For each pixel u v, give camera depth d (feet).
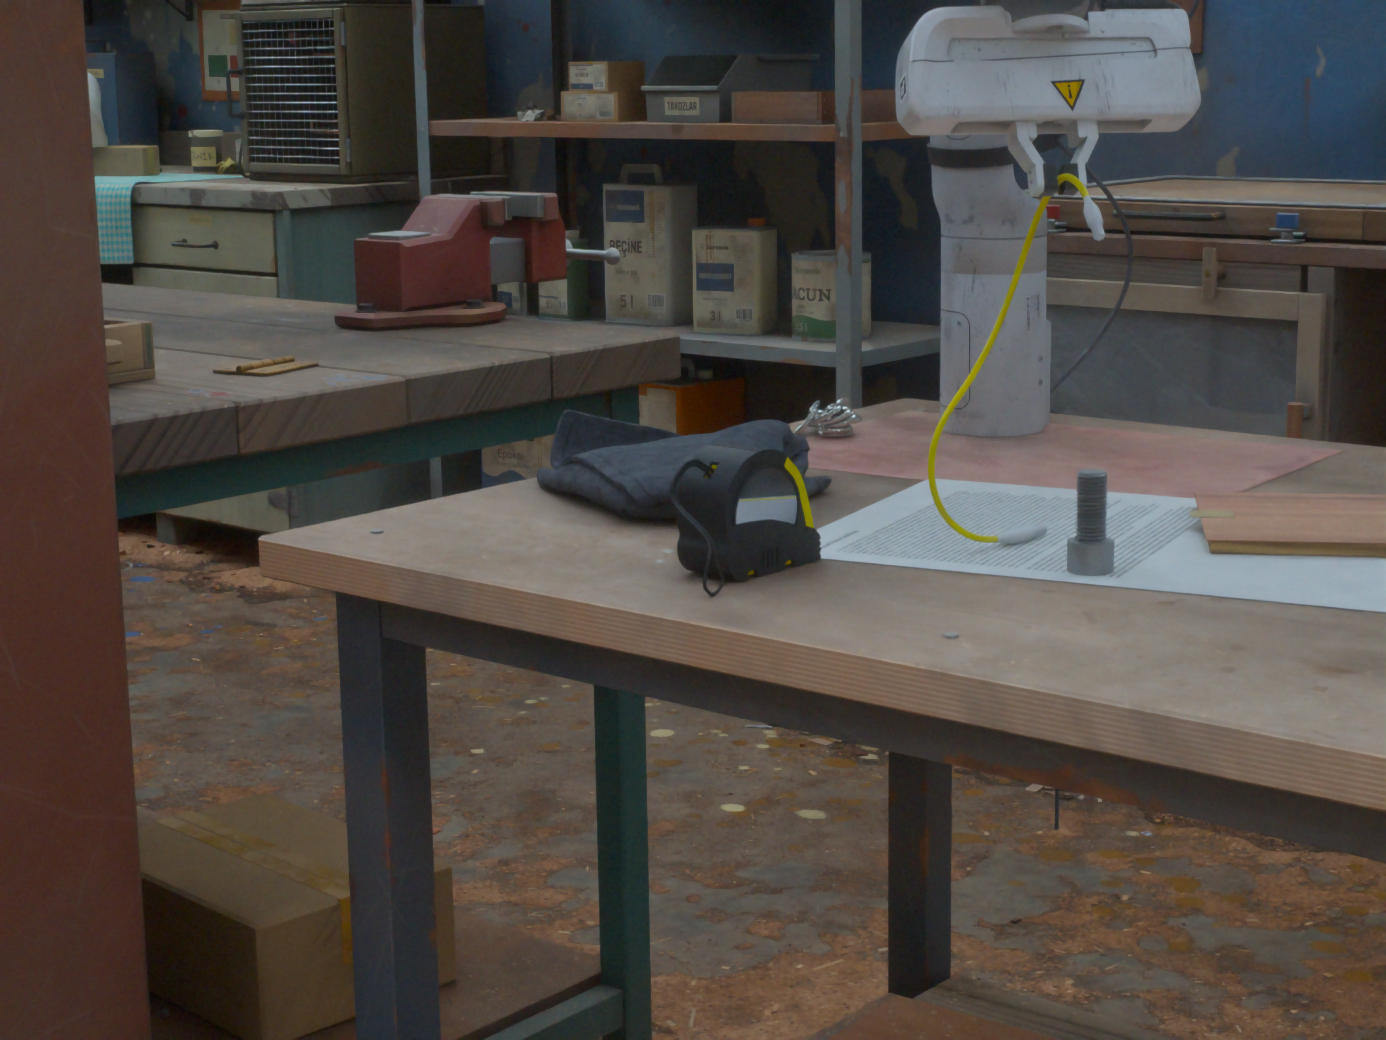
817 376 16.086
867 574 4.795
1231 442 6.321
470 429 6.842
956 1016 6.797
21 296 5.096
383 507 17.029
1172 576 4.723
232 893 7.380
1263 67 13.543
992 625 4.354
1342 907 9.933
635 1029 7.753
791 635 4.301
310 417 6.208
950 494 5.633
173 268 16.896
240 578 16.431
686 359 15.531
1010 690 3.968
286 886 7.436
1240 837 10.832
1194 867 10.444
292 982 7.220
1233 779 3.715
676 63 15.070
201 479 6.091
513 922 9.902
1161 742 3.787
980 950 9.517
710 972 9.330
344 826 8.010
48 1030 5.382
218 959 7.296
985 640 4.244
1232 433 6.480
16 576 5.170
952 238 6.428
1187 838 10.829
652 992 9.140
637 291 15.503
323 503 16.571
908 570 4.826
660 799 11.511
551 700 13.314
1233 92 13.693
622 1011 7.714
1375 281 11.173
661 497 5.283
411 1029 5.468
